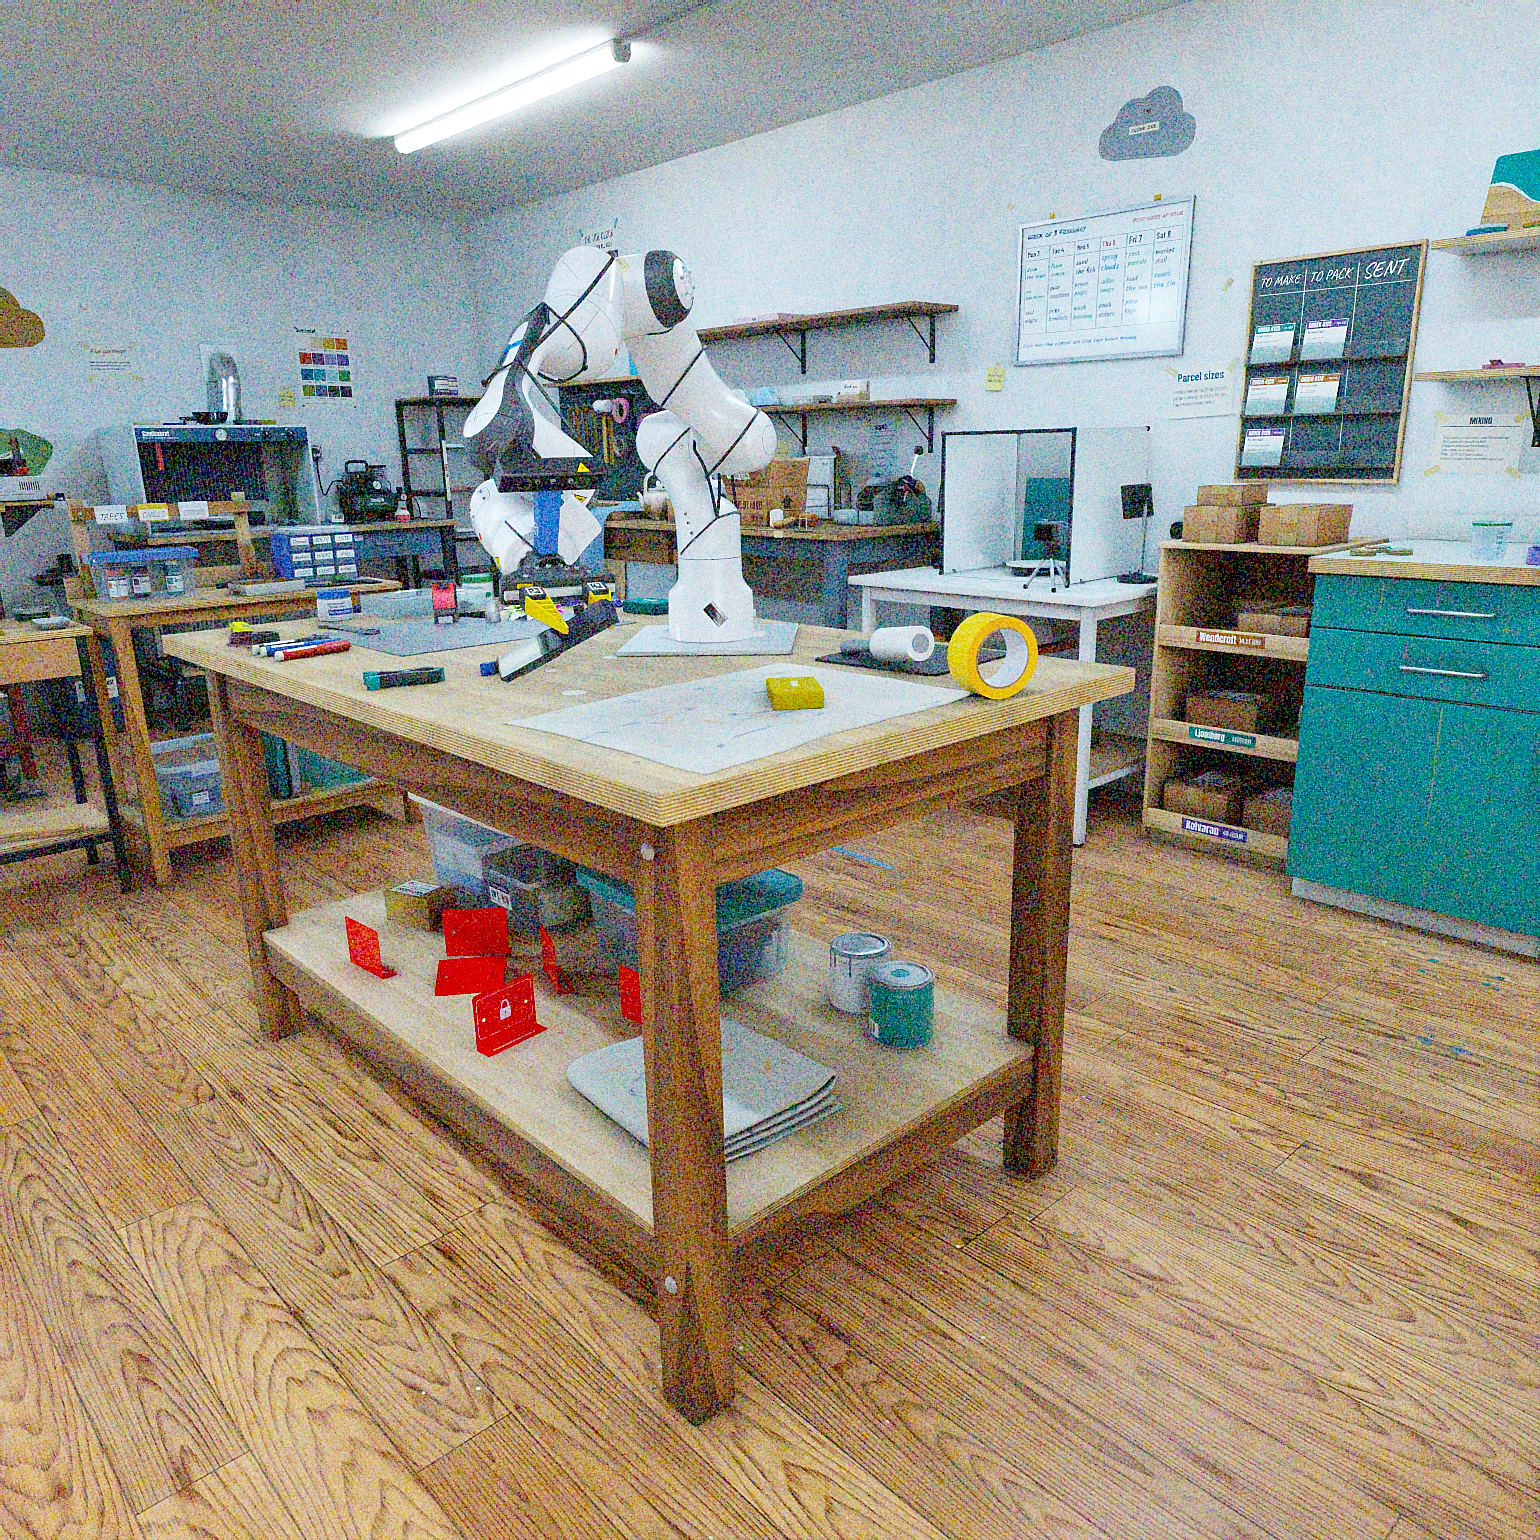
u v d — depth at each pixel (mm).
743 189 4879
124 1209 1947
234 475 5676
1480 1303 1669
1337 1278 1723
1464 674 2643
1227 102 3411
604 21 3467
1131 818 3807
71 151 4815
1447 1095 2188
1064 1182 1956
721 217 5005
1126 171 3670
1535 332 2980
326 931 2422
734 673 1782
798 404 4609
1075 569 3591
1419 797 2803
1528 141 2914
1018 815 1831
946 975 2721
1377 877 2913
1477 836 2727
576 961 2252
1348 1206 1882
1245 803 3455
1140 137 3615
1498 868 2708
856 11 3434
